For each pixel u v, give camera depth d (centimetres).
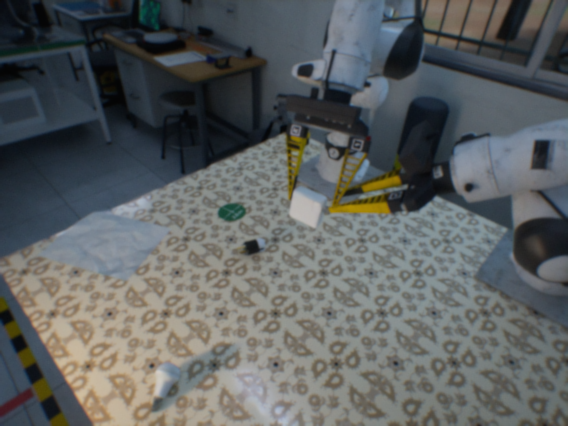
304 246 107.5
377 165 225.9
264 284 95.8
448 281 99.3
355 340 84.1
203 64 238.5
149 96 278.4
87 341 81.1
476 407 73.5
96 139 310.3
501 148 49.9
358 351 82.0
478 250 109.3
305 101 61.0
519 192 53.7
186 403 71.8
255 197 125.2
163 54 251.5
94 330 83.3
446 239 112.5
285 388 74.9
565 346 85.2
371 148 223.7
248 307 89.9
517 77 160.0
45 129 272.2
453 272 101.9
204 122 243.8
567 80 151.0
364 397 74.1
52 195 248.0
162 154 287.7
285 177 135.6
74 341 81.0
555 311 91.7
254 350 81.1
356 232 113.3
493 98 164.6
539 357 82.7
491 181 50.6
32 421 139.2
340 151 125.4
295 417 70.6
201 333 83.8
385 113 206.7
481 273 100.7
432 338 85.4
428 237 112.9
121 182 263.2
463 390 76.1
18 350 161.0
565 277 47.9
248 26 254.2
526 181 49.1
